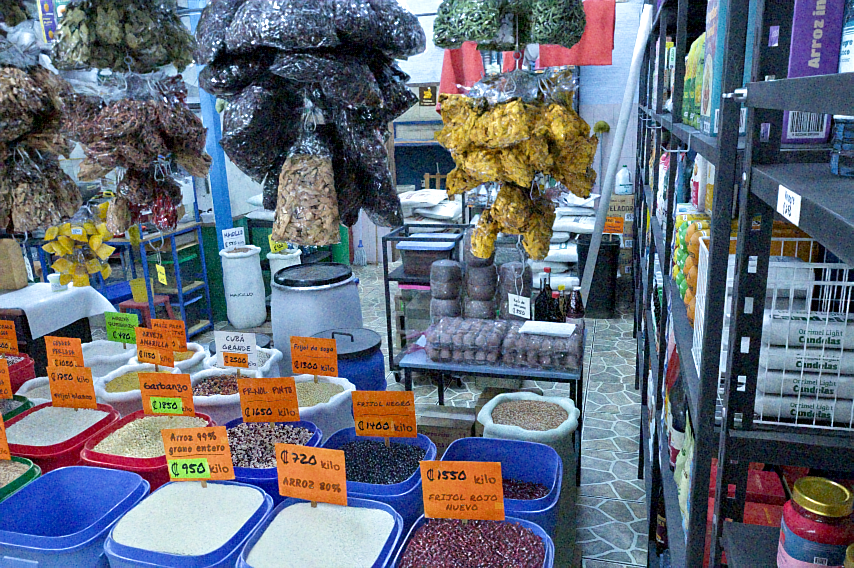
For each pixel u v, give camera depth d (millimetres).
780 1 690
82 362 2843
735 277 765
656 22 3224
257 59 1302
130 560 1606
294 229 1317
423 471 1665
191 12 5070
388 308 4294
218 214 5480
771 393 1054
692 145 1283
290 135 1388
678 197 2297
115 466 2047
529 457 2045
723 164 929
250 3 1225
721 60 1154
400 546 1686
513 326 2729
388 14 1289
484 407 2336
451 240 4053
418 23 1347
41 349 3294
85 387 2379
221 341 2725
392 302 6312
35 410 2429
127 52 1514
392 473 1971
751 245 761
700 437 1042
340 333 3139
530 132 1208
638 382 4216
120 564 1631
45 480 1962
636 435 3662
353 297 3572
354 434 2181
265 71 1308
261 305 5361
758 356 792
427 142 10529
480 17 1138
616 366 4607
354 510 1756
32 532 1923
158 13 1520
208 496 1801
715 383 1013
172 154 1582
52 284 3418
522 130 1155
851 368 1002
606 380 4387
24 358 2990
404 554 1559
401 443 2148
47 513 1972
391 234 4283
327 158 1339
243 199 6118
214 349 3334
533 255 1262
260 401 2213
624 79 6706
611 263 5441
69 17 1384
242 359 2699
